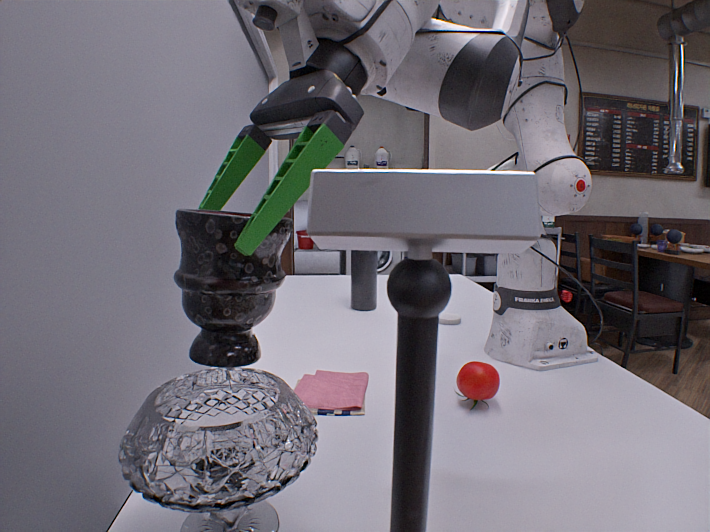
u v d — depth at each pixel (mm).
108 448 368
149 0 447
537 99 709
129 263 428
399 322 176
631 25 3134
